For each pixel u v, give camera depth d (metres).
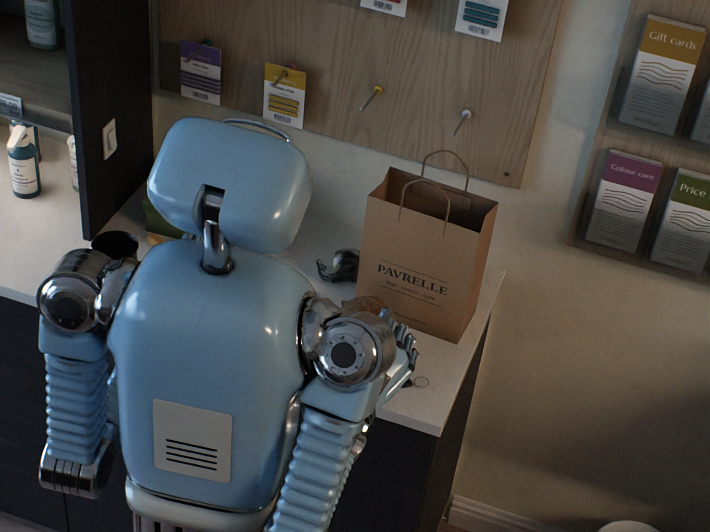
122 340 1.484
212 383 1.486
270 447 1.565
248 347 1.448
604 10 2.010
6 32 2.356
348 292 2.325
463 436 2.779
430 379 2.166
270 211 1.387
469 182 2.324
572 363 2.532
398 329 2.007
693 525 2.723
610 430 2.620
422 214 2.087
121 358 1.503
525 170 2.264
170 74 2.376
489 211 2.114
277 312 1.465
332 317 1.526
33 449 2.556
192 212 1.401
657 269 2.291
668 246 2.222
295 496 1.558
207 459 1.577
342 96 2.274
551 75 2.119
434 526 2.733
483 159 2.260
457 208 2.185
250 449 1.557
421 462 2.171
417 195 2.203
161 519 1.655
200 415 1.524
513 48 2.092
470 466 2.844
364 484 2.264
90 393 1.619
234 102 2.367
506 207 2.333
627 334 2.434
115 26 2.182
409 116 2.253
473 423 2.747
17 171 2.384
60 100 2.194
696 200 2.140
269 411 1.516
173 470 1.605
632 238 2.243
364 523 2.341
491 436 2.755
